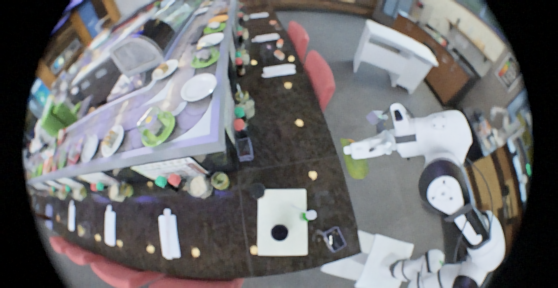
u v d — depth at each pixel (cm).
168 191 72.6
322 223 67.2
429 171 21.0
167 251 58.5
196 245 61.8
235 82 105.6
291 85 103.6
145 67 74.0
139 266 52.5
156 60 73.1
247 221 67.8
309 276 111.1
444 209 18.1
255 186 64.4
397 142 30.6
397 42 144.5
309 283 108.1
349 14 356.4
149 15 69.0
